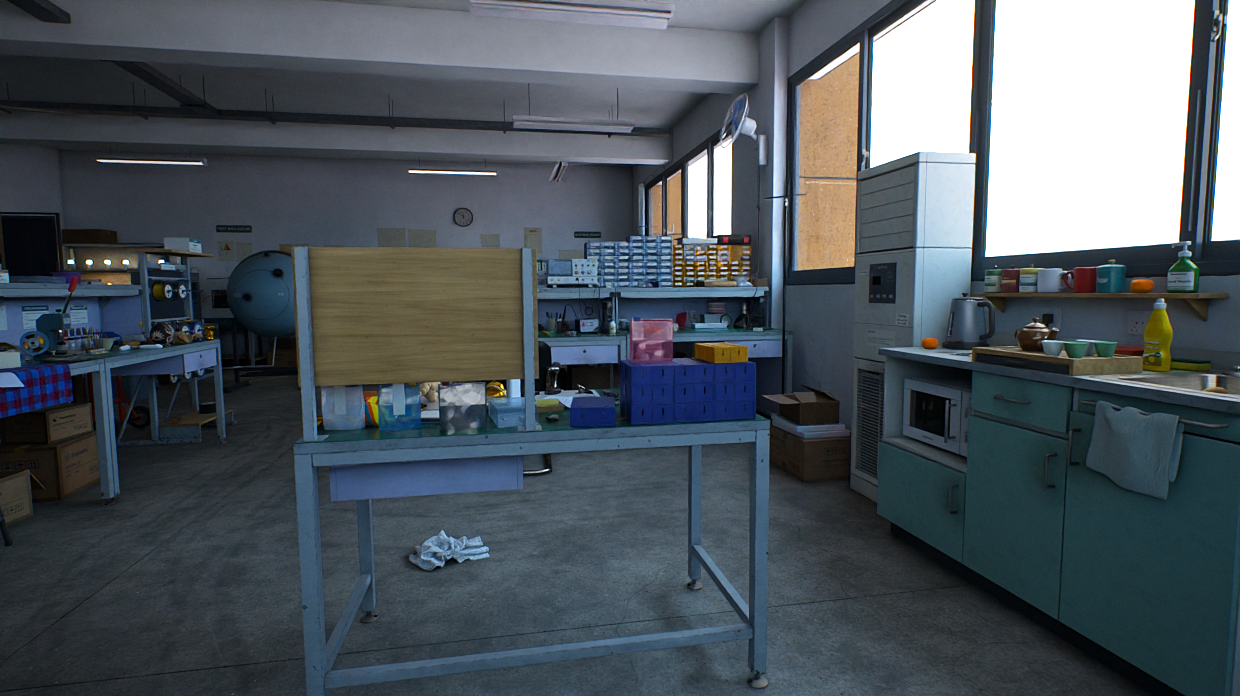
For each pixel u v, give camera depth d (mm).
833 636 1967
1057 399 1863
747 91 5224
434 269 1496
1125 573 1668
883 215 3077
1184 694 1529
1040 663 1817
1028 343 2077
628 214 10430
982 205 2880
